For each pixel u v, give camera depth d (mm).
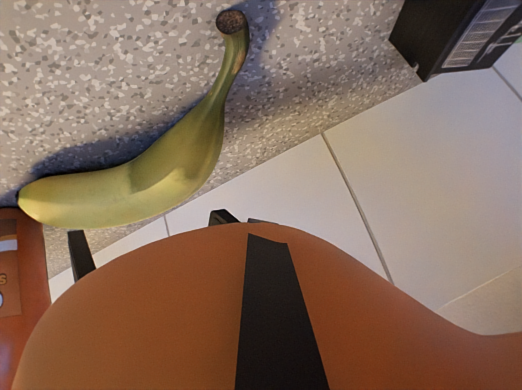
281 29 119
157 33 101
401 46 132
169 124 153
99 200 143
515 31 110
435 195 171
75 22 83
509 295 145
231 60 110
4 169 129
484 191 156
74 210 140
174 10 95
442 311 162
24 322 132
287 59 137
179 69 122
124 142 153
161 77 123
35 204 132
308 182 210
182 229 244
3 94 93
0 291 130
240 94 151
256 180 227
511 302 143
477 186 159
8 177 136
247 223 53
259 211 220
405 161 185
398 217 179
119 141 151
